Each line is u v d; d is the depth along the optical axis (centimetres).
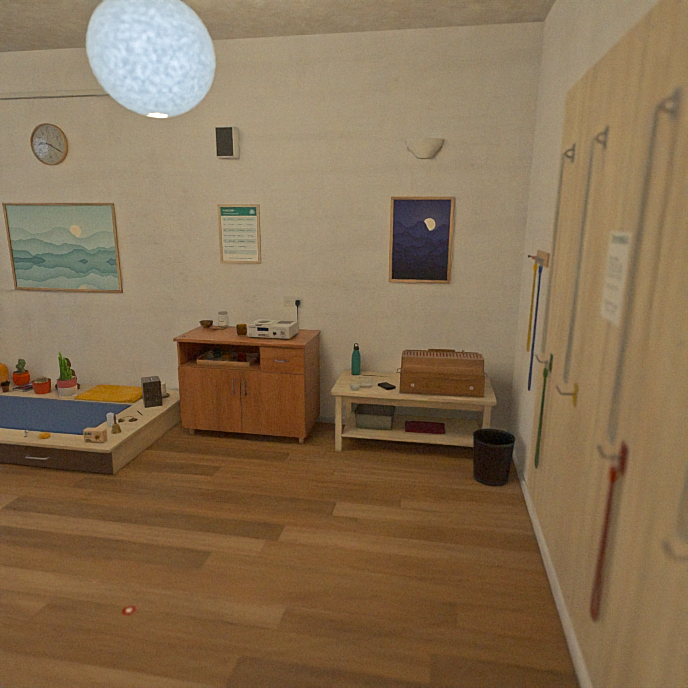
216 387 397.6
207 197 416.4
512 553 272.2
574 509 210.8
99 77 227.9
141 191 425.1
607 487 173.4
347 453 385.9
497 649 211.7
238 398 396.4
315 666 203.4
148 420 393.3
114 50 214.6
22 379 469.2
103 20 214.0
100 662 204.6
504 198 377.1
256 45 382.7
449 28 357.8
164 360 458.0
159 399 422.1
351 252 406.2
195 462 370.7
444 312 404.3
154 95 227.2
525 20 345.3
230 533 288.1
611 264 180.3
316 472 357.1
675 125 135.7
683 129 131.0
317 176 397.1
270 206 409.0
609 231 184.3
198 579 251.5
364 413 414.4
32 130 429.4
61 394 438.2
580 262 203.6
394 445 399.8
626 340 150.2
